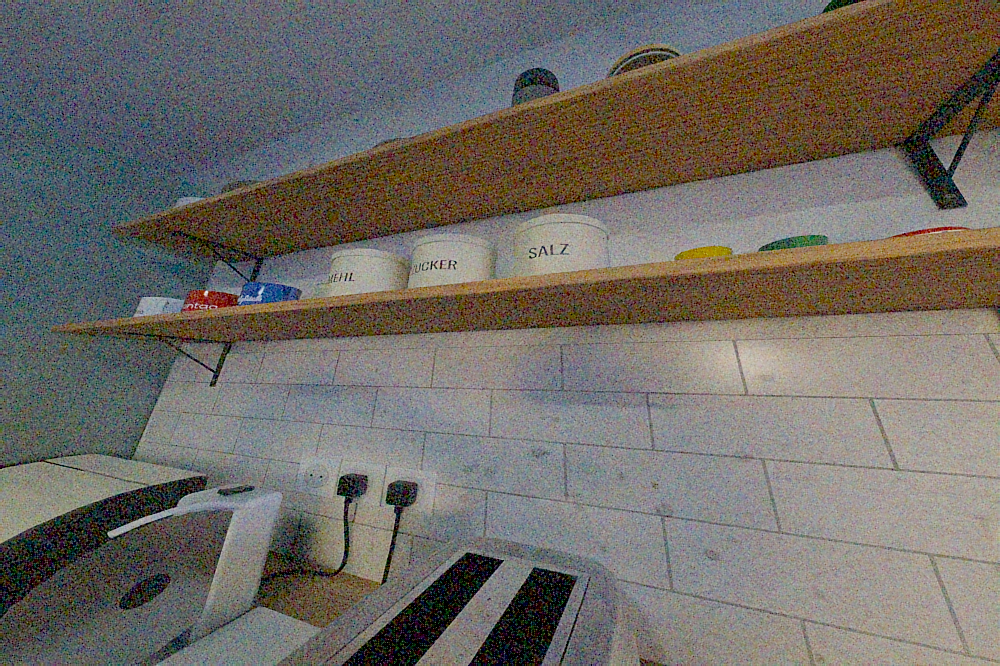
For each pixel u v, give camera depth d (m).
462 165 0.466
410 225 0.652
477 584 0.267
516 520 0.408
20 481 0.494
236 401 0.670
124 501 0.429
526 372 0.475
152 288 0.792
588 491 0.392
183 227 0.672
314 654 0.175
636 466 0.385
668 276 0.243
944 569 0.279
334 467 0.526
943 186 0.379
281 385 0.641
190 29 0.739
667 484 0.368
